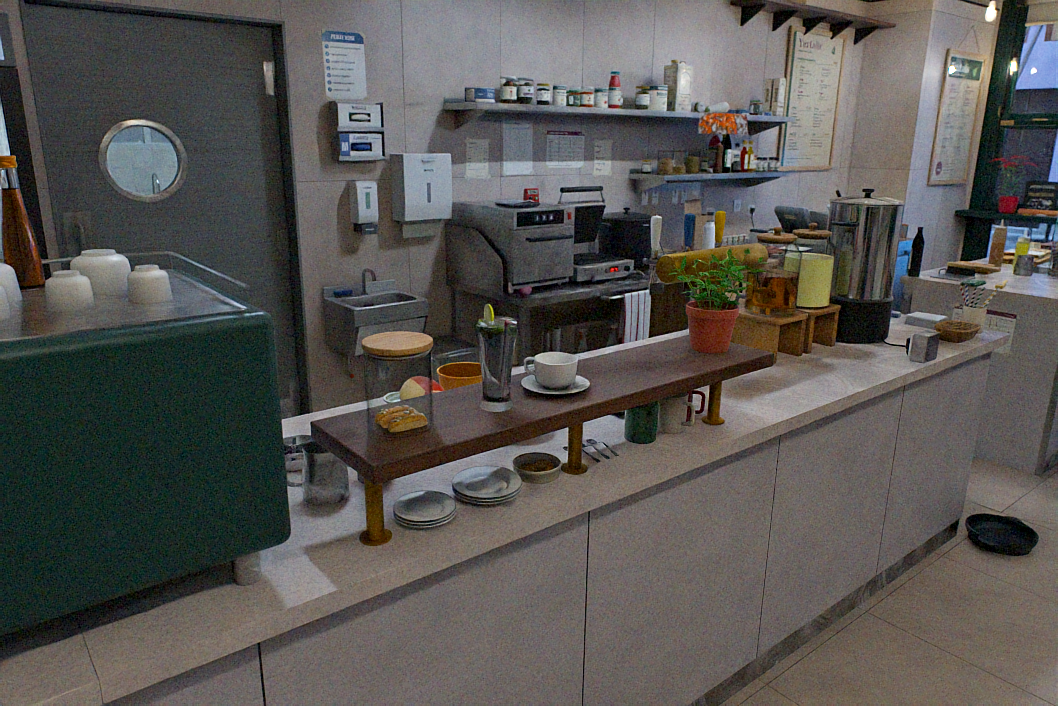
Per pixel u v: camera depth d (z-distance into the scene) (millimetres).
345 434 1322
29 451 947
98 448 997
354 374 3924
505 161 4231
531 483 1601
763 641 2293
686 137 5134
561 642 1688
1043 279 4111
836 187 6465
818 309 2609
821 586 2464
